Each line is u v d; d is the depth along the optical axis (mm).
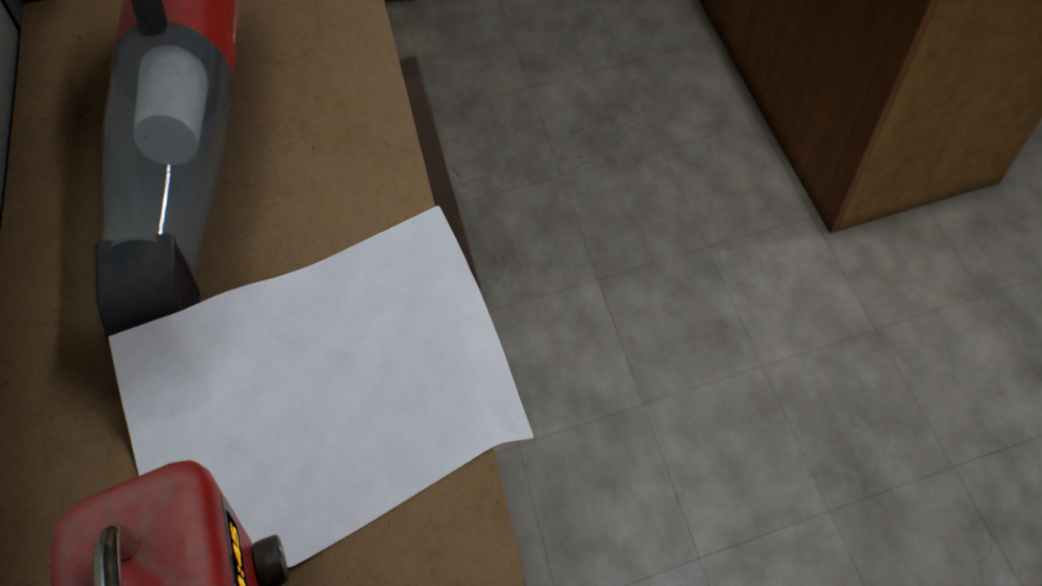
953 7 1573
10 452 601
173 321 600
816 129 1988
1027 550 1608
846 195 1918
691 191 2084
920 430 1738
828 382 1796
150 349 599
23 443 605
